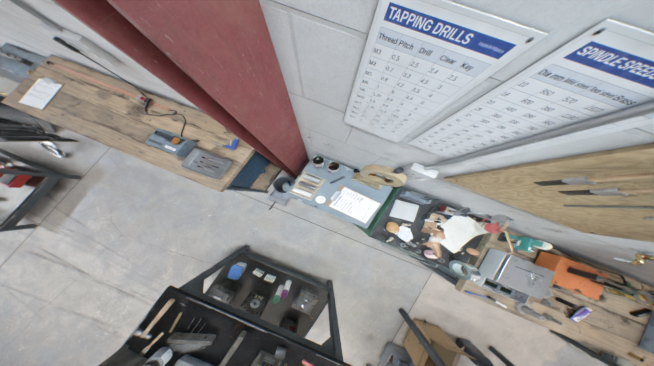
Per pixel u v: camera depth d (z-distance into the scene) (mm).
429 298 1663
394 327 1627
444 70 222
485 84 222
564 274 763
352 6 195
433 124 336
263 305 1349
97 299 1643
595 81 174
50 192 1778
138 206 1764
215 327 824
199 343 775
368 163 747
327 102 406
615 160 244
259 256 1706
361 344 1605
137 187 1791
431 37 192
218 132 978
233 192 1790
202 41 201
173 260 1695
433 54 209
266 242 1724
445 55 204
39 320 1615
